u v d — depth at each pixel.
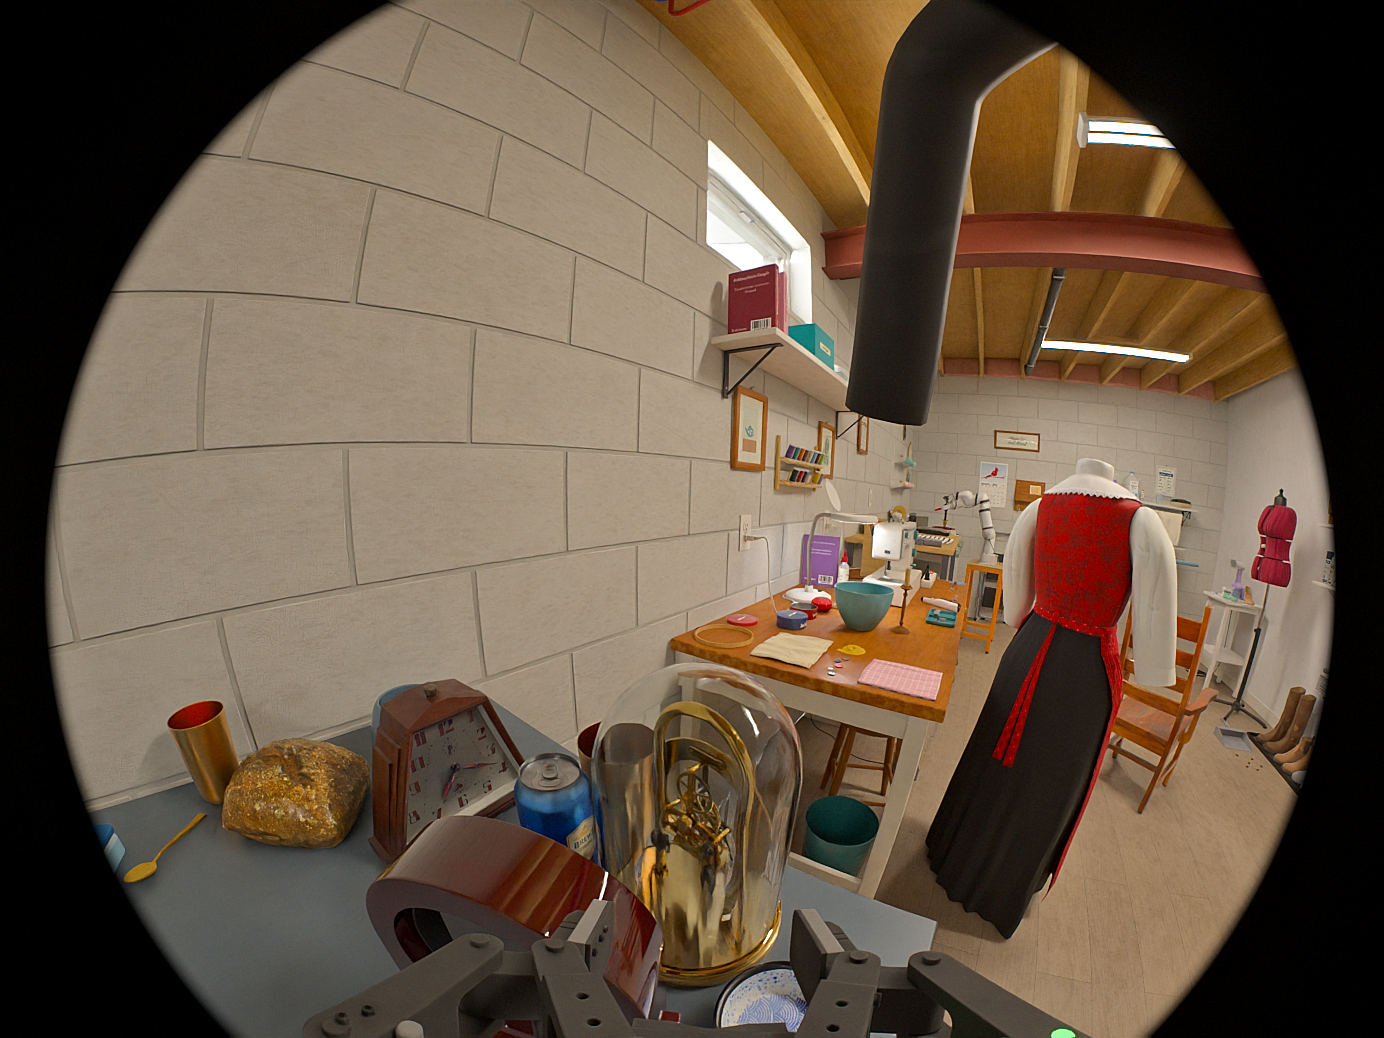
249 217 0.282
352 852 0.320
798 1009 0.219
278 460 0.411
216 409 0.329
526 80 0.503
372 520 0.536
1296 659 1.162
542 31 0.472
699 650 1.106
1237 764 1.134
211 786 0.297
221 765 0.311
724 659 1.063
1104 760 1.505
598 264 0.774
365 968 0.209
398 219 0.448
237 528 0.380
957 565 3.893
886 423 2.946
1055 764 0.790
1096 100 0.545
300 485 0.442
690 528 1.168
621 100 0.683
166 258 0.215
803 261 1.613
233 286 0.301
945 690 0.840
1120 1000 0.495
